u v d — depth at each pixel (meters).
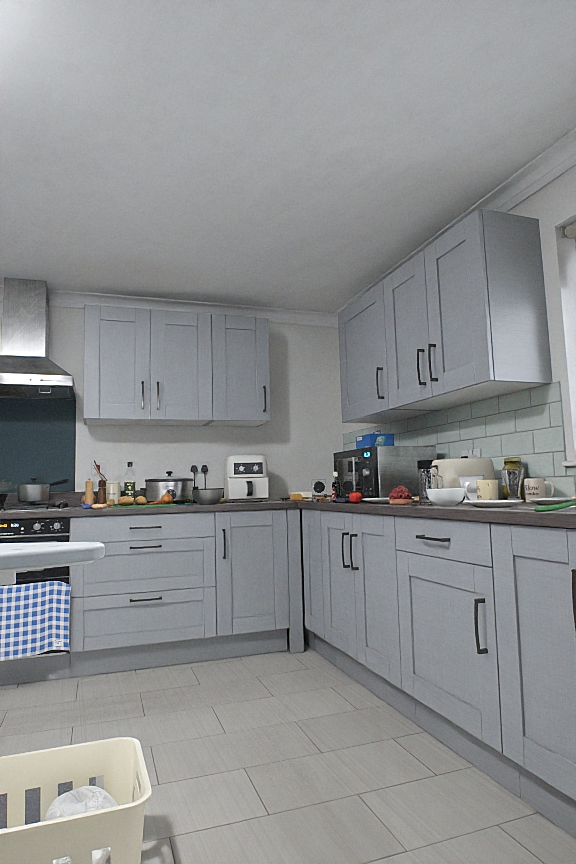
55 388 3.196
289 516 3.340
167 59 1.651
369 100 1.859
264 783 1.811
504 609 1.659
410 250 3.083
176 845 1.495
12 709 2.485
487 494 2.080
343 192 2.452
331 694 2.588
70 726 2.291
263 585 3.252
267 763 1.947
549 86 1.802
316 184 2.380
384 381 2.930
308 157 2.180
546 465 2.253
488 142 2.105
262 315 4.042
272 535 3.302
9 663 2.816
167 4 1.457
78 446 3.546
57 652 2.840
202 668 3.023
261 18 1.513
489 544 1.728
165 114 1.900
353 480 2.864
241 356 3.651
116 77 1.717
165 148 2.094
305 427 4.083
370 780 1.810
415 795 1.711
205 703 2.519
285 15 1.505
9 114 1.866
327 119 1.953
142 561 3.041
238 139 2.053
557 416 2.200
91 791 1.433
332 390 4.188
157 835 1.541
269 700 2.535
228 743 2.109
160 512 3.071
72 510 2.921
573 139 2.068
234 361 3.631
